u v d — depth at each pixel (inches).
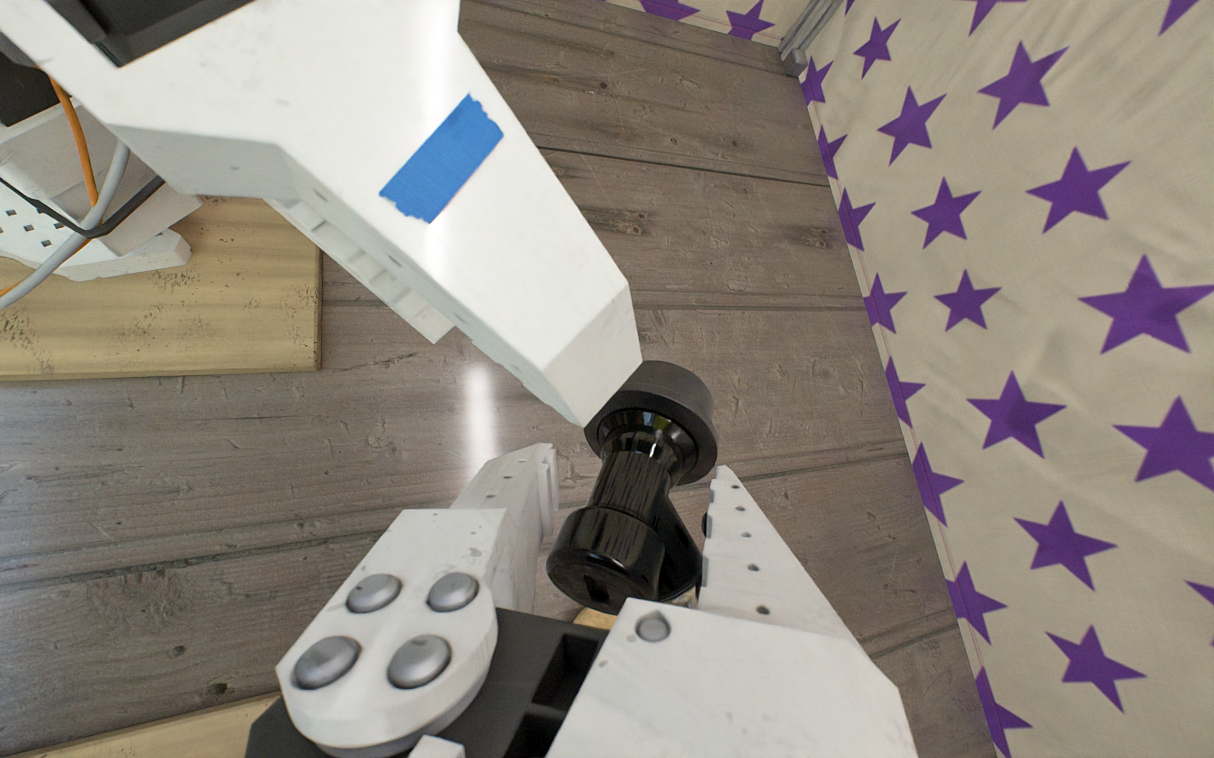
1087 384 12.47
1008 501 14.30
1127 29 11.49
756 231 17.75
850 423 16.68
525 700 2.11
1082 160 12.38
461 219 2.17
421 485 11.42
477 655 2.04
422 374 12.16
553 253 2.36
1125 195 11.65
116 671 8.78
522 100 15.72
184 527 9.69
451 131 2.15
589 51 17.40
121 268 9.93
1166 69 10.92
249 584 9.79
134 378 10.10
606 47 17.76
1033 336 13.54
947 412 15.88
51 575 8.84
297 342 10.89
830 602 14.38
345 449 11.08
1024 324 13.73
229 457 10.28
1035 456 13.61
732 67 20.00
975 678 15.39
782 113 20.29
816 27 20.01
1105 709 12.40
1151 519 11.46
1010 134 13.86
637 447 4.51
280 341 10.78
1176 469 11.04
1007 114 13.91
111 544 9.25
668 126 17.72
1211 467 10.54
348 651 1.98
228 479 10.17
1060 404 13.02
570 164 15.66
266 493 10.33
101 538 9.22
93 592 8.97
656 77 18.24
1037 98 13.22
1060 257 12.89
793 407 16.00
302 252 11.49
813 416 16.19
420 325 4.49
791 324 17.04
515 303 2.27
